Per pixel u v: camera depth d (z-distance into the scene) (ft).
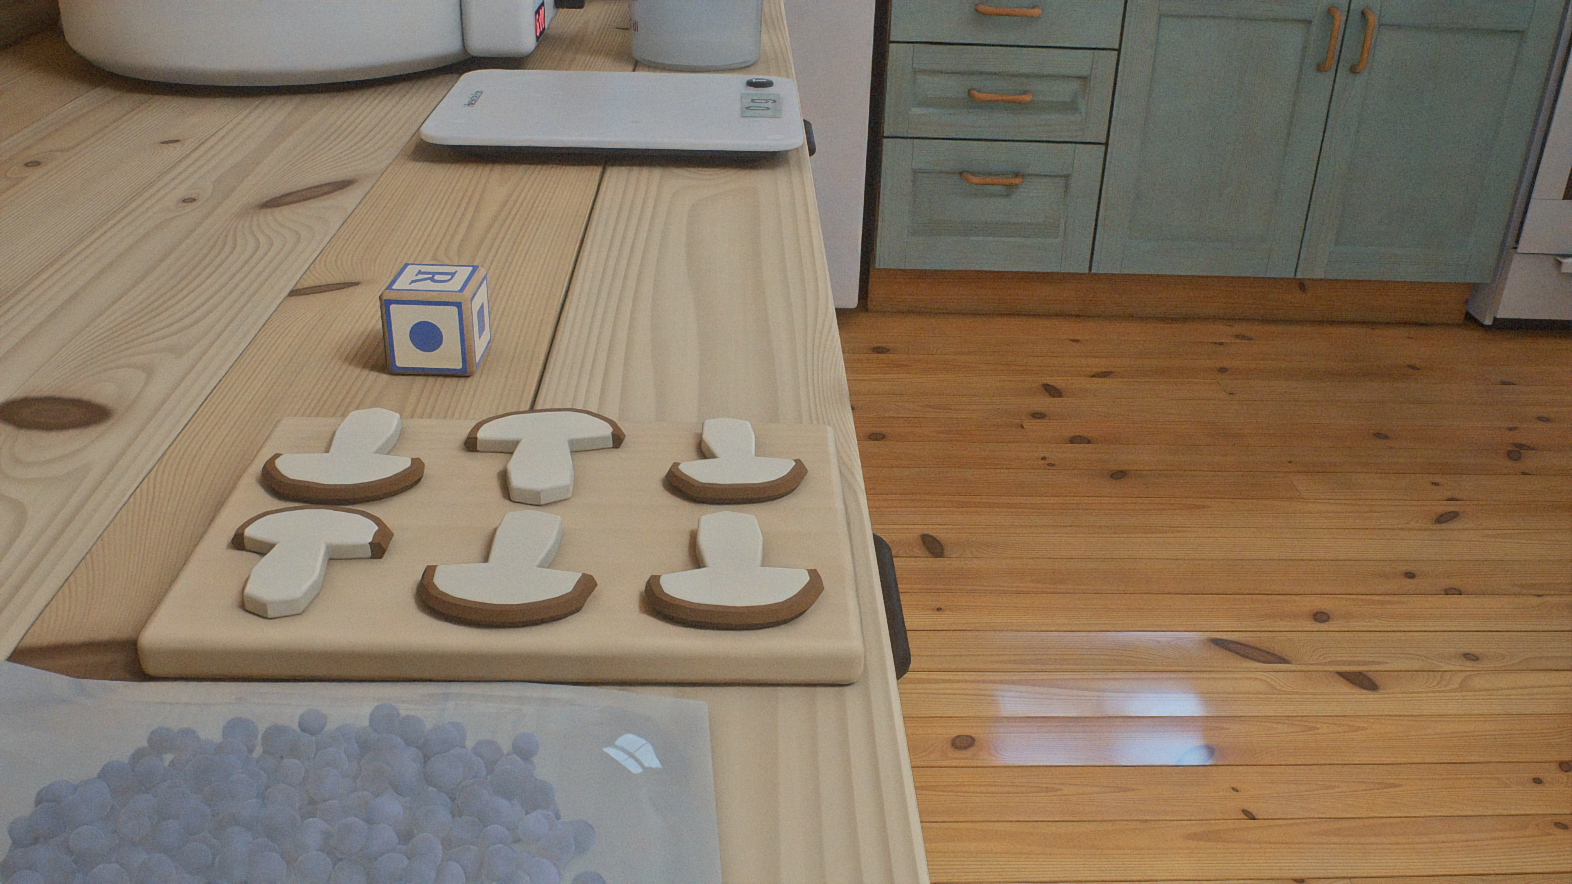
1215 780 5.426
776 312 1.956
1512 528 7.283
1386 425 8.355
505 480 1.406
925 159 8.953
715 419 1.502
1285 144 9.014
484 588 1.196
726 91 2.879
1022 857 5.021
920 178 9.033
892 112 8.801
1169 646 6.231
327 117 2.825
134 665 1.185
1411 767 5.524
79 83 3.038
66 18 3.020
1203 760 5.531
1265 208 9.210
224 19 2.835
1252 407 8.516
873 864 1.010
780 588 1.213
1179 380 8.840
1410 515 7.373
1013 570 6.756
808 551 1.306
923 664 6.048
